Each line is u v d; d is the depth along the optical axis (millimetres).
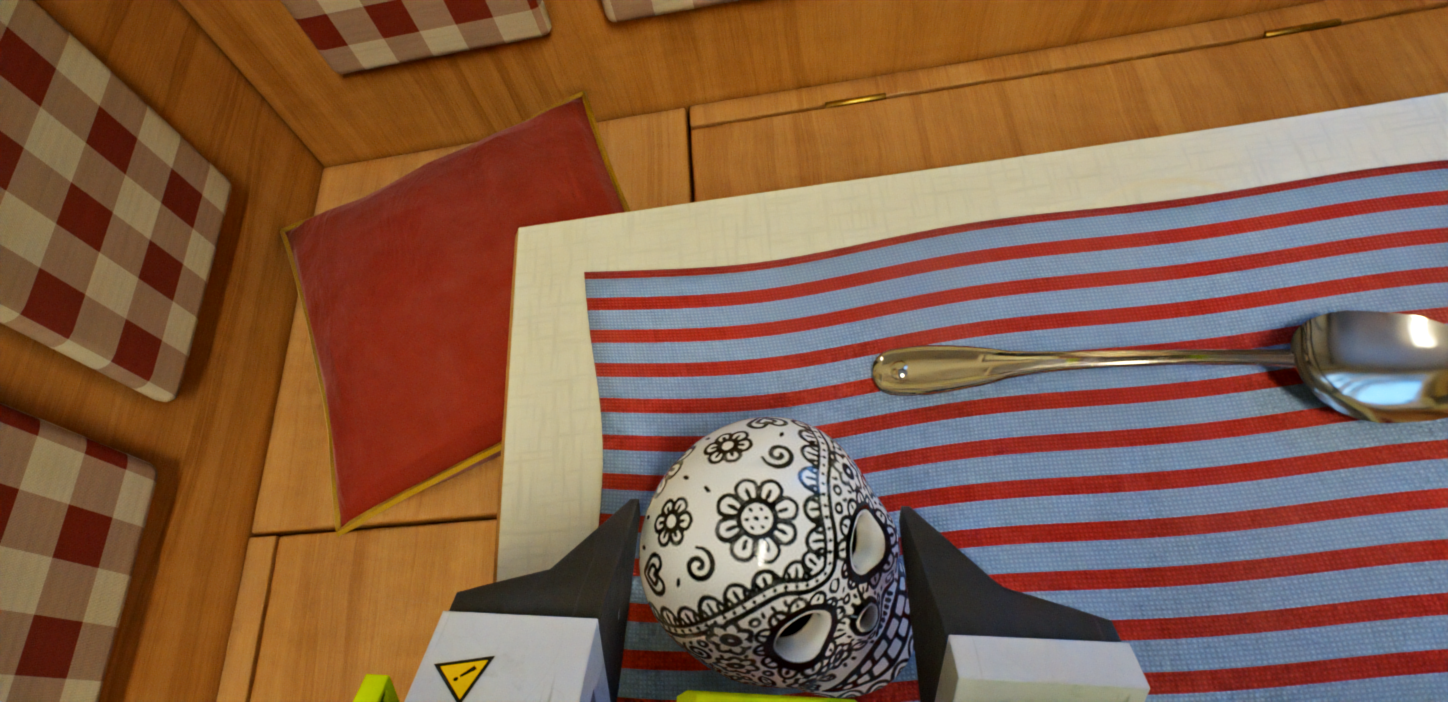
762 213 350
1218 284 295
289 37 731
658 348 330
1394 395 265
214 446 683
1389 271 285
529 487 317
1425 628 239
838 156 758
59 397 544
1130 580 260
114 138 586
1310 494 260
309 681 644
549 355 341
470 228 682
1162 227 308
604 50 755
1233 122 690
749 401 313
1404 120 309
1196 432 275
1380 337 272
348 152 873
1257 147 316
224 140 736
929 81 774
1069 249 312
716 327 329
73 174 549
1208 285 295
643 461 311
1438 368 266
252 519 720
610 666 196
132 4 646
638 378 326
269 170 798
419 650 637
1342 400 265
